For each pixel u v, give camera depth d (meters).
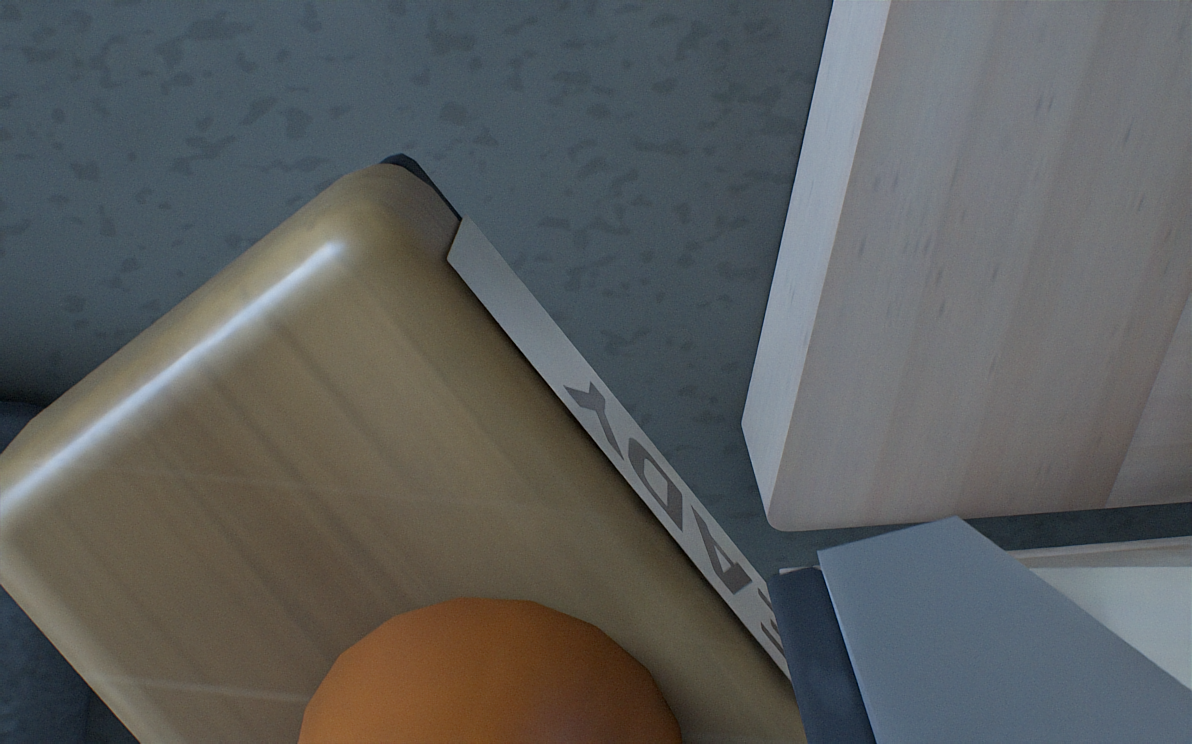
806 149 0.177
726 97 0.173
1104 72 0.163
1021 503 0.199
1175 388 0.191
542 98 0.170
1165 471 0.199
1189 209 0.175
